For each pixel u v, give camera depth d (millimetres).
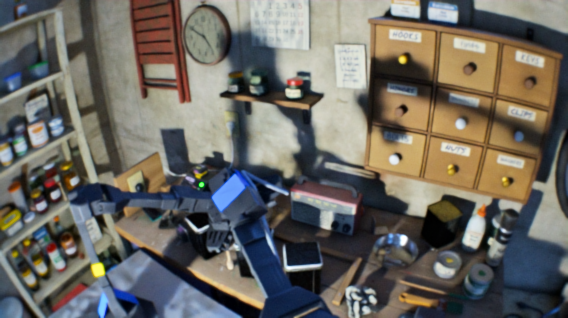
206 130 1561
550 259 940
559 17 627
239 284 956
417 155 909
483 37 671
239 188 551
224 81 1377
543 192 882
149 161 1318
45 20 1336
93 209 607
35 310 1214
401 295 862
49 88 1456
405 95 853
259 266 476
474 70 723
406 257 996
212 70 1382
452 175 849
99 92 1829
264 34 1170
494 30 781
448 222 963
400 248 1036
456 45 720
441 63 763
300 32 1099
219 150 1575
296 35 1111
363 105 1121
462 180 865
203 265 1029
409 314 794
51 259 1411
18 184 1277
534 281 1012
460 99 775
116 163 2066
